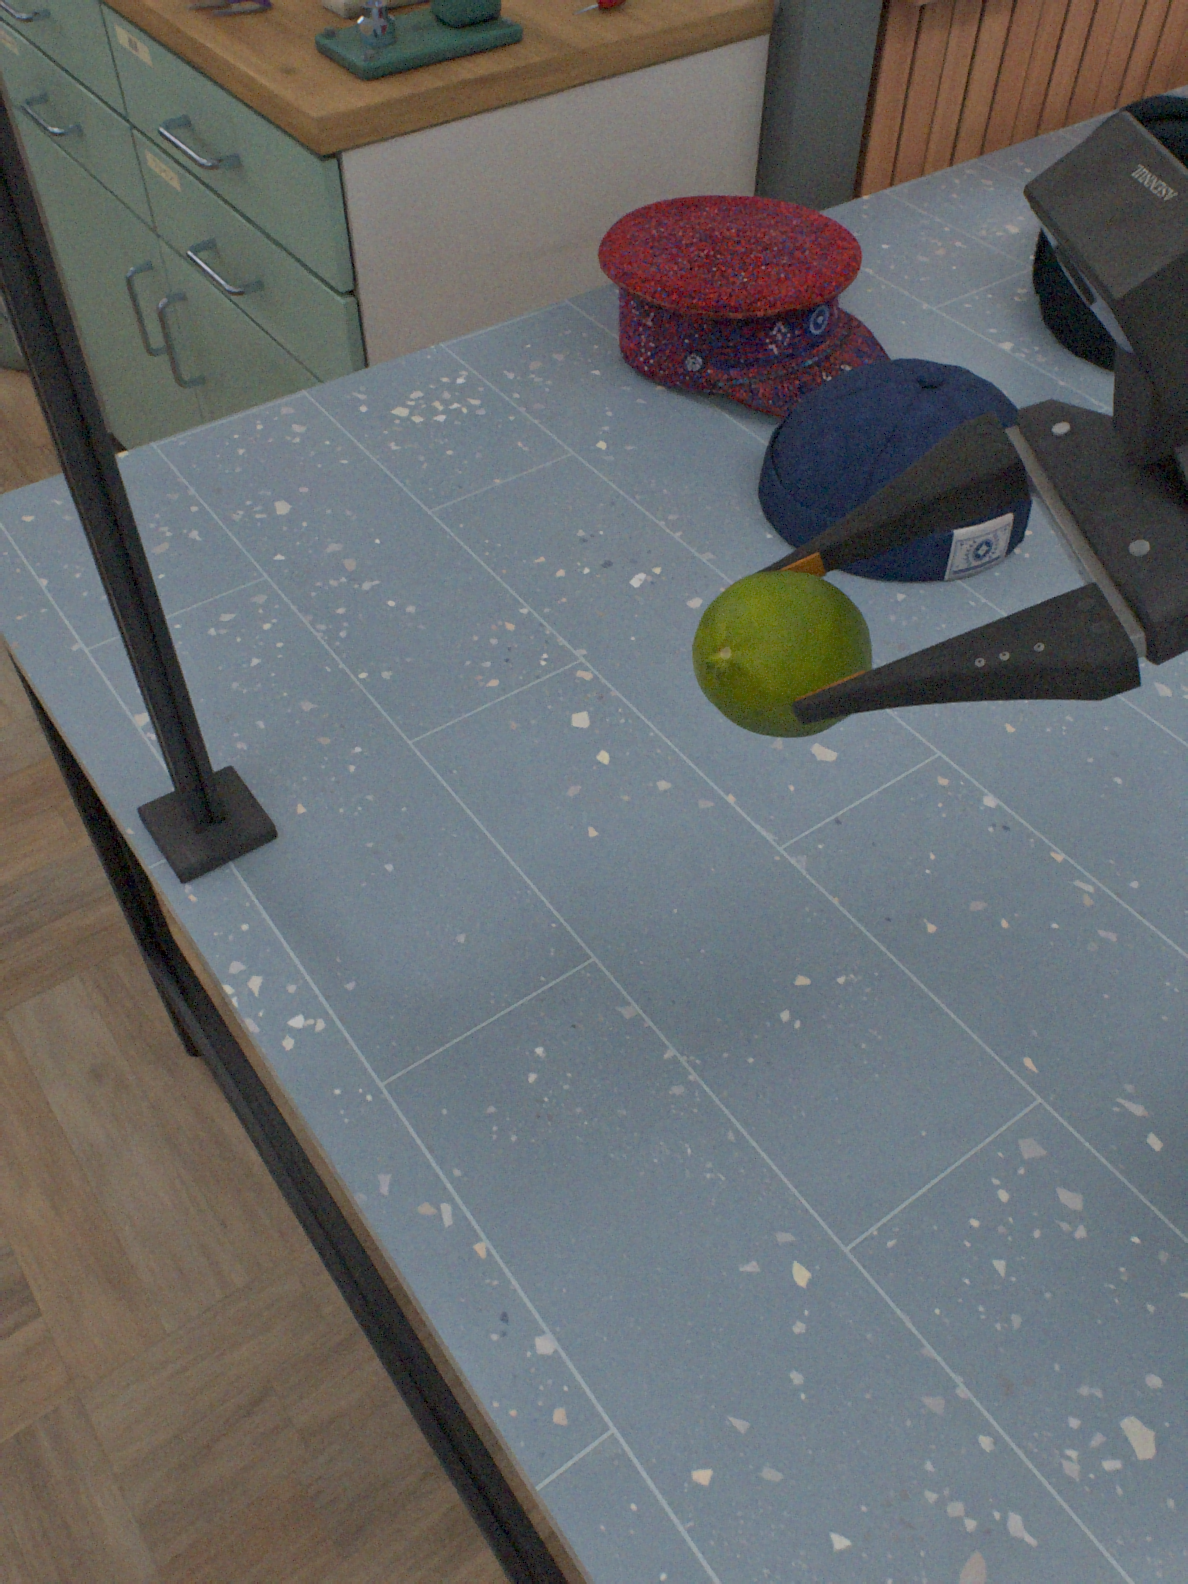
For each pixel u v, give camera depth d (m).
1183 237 0.318
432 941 0.708
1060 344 1.129
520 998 0.685
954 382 0.899
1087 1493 0.530
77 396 0.542
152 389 1.854
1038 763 0.800
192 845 0.736
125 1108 1.440
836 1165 0.624
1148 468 0.405
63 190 1.771
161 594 0.899
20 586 0.904
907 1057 0.663
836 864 0.746
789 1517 0.524
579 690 0.840
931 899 0.730
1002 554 0.922
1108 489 0.406
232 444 1.020
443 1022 0.675
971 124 1.506
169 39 1.237
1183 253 0.318
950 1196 0.614
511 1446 0.540
